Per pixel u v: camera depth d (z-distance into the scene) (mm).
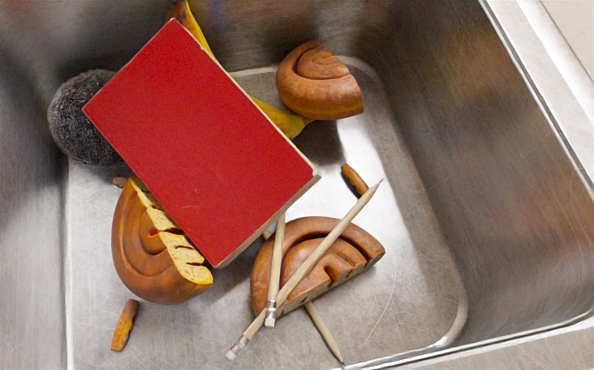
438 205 443
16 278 342
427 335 402
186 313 406
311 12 483
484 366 228
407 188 465
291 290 364
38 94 448
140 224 384
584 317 241
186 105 396
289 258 384
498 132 344
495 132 348
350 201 457
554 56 317
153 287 361
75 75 479
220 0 448
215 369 386
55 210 431
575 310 260
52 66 456
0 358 303
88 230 438
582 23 335
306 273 372
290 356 392
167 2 438
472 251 400
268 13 472
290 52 500
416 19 432
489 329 355
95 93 448
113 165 460
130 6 434
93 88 469
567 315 262
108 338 395
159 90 402
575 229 289
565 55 316
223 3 452
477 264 396
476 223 388
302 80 446
